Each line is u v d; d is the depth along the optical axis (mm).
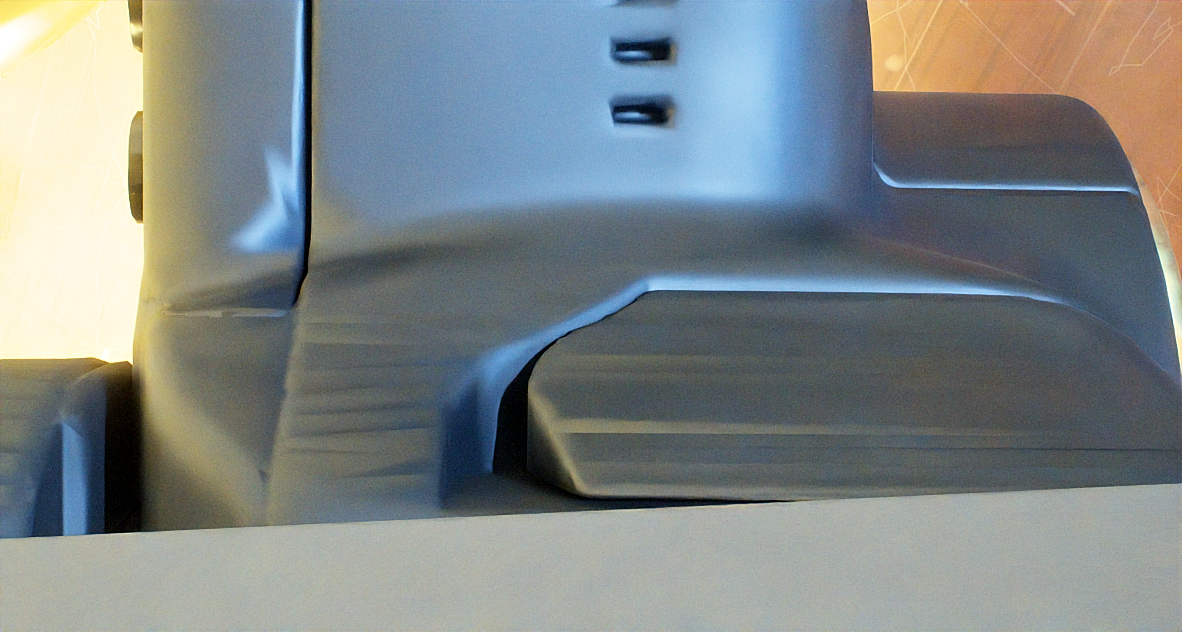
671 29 136
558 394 124
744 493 117
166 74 138
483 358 127
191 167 138
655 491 117
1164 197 273
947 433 122
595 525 75
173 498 121
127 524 136
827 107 140
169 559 73
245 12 136
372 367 126
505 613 69
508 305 131
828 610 68
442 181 136
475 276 132
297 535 75
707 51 136
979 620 67
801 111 138
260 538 74
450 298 131
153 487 124
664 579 71
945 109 162
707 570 71
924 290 133
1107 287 146
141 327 138
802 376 127
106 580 72
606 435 121
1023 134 158
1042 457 120
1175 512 74
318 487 117
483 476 127
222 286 136
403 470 118
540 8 136
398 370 126
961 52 281
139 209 144
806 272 134
